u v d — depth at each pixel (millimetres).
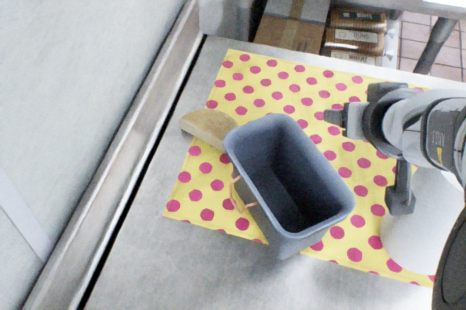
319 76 1002
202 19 1218
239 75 1002
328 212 708
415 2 1151
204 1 1195
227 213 793
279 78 997
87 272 725
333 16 1937
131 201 807
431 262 692
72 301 696
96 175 720
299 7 1835
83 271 716
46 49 531
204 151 875
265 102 954
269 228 715
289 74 1005
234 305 699
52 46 542
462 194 558
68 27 567
